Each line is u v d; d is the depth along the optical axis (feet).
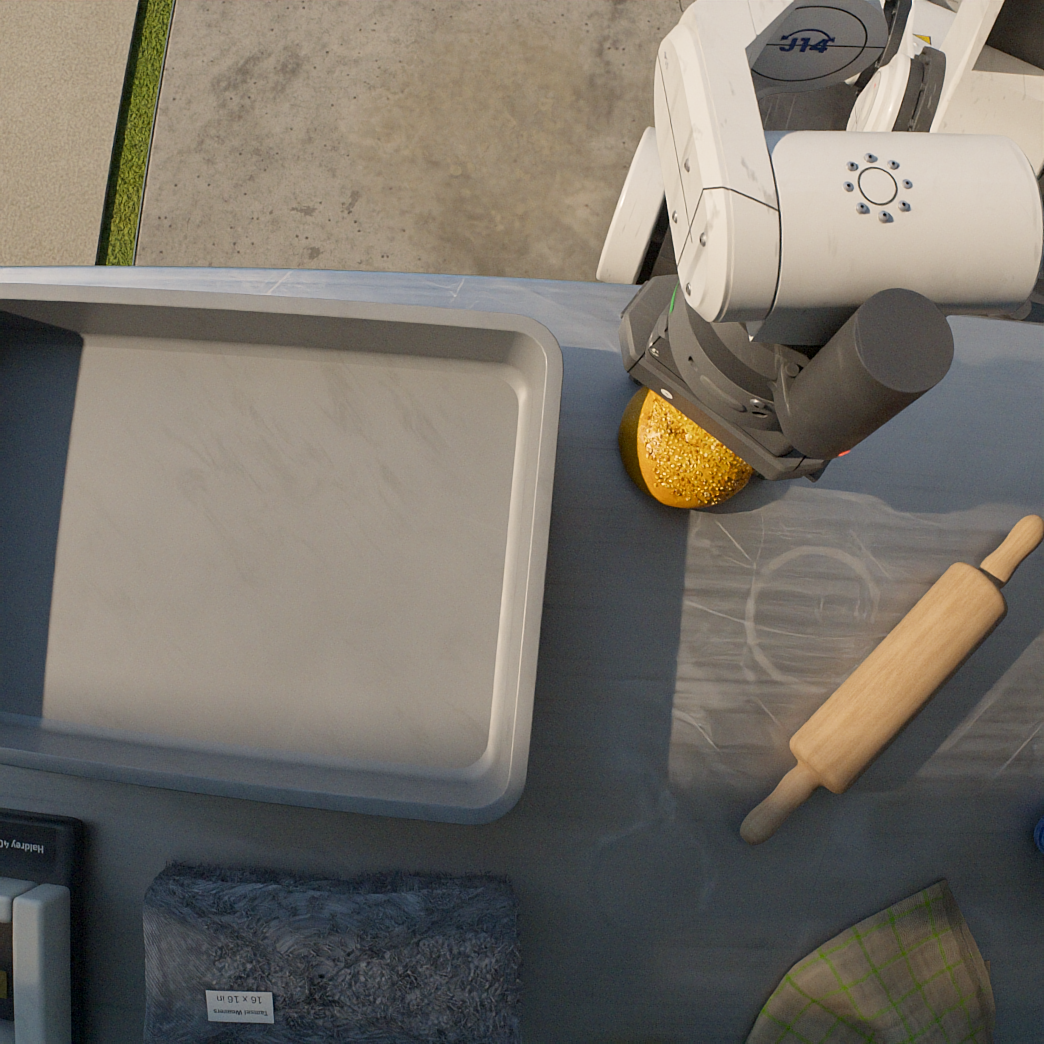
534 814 2.129
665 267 4.596
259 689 2.139
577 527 2.168
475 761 2.128
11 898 1.905
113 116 5.135
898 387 1.193
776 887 2.116
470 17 5.188
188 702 2.137
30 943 1.886
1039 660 2.146
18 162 5.121
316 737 2.132
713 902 2.115
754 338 1.386
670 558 2.165
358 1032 1.896
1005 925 2.106
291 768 2.083
